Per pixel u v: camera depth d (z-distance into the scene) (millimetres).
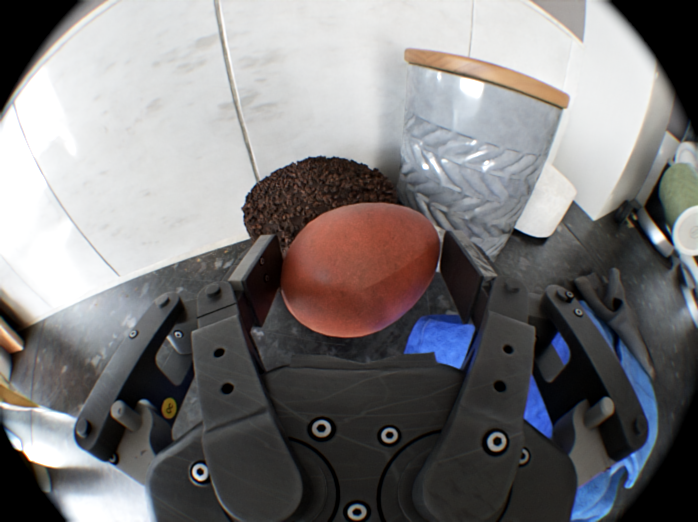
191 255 222
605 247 205
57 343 145
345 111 170
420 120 125
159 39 74
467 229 151
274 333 169
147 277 209
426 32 123
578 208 258
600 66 105
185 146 145
